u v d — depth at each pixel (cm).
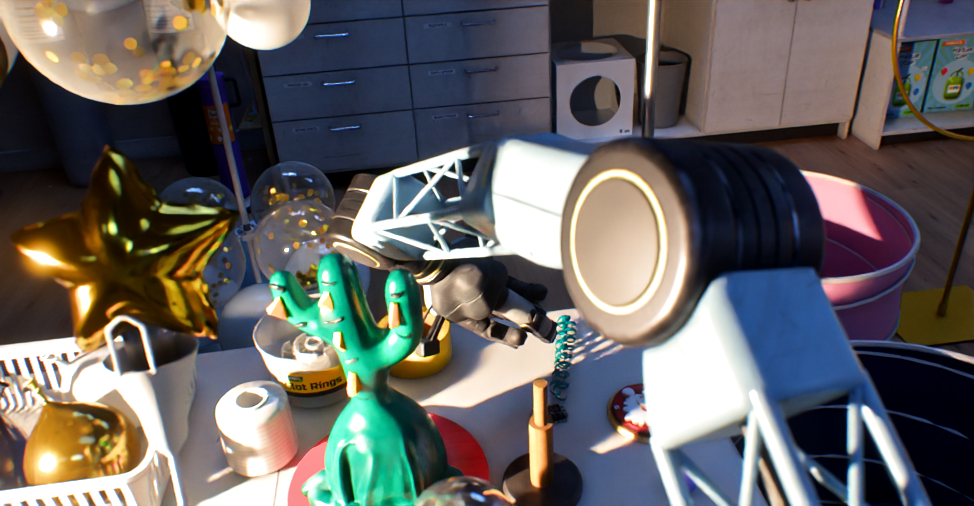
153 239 48.7
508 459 89.6
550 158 49.0
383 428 78.5
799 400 36.1
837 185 160.6
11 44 94.0
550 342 98.8
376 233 73.4
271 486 87.9
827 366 37.4
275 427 86.8
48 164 367.0
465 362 105.7
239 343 157.6
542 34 308.3
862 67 342.5
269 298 160.6
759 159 42.1
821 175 161.7
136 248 48.4
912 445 131.8
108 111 360.3
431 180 66.2
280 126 312.1
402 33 300.7
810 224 41.3
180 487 55.8
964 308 233.6
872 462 136.8
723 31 317.9
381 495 79.1
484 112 320.9
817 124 347.1
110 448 82.1
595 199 42.4
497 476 87.4
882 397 129.6
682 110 361.5
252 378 104.9
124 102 71.0
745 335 36.1
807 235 41.0
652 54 94.4
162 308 49.7
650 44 93.9
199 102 333.3
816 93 337.4
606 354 105.7
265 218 160.7
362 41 300.1
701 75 333.8
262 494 86.9
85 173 340.8
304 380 95.6
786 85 333.6
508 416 95.9
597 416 95.1
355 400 78.4
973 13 344.0
